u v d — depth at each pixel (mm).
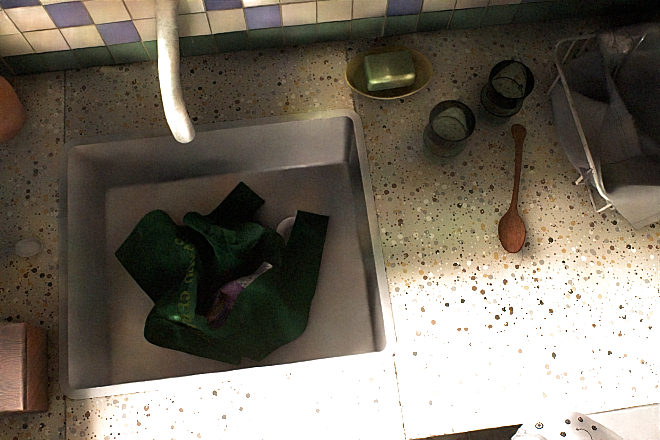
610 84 871
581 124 870
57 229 843
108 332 963
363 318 977
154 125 892
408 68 886
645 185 848
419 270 832
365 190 863
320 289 990
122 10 804
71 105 900
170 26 614
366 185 866
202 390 782
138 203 1030
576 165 838
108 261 999
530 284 828
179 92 606
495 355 799
